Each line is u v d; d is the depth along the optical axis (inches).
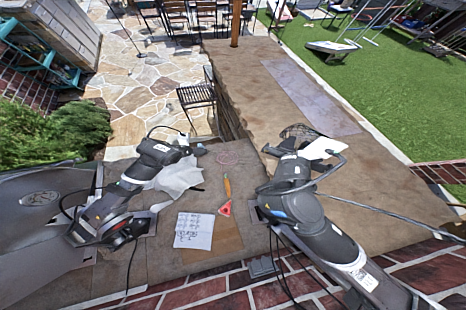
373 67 103.59
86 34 95.69
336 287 11.76
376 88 90.31
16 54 67.86
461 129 74.68
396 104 83.93
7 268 11.74
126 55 104.97
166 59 103.40
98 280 16.92
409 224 15.61
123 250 18.41
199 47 112.99
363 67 102.56
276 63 30.77
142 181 8.42
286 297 11.73
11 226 12.49
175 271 17.48
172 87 88.07
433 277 10.85
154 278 17.11
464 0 91.86
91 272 17.27
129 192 8.36
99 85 87.60
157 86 88.24
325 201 16.64
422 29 115.40
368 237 14.91
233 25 29.35
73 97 81.92
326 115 23.41
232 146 26.61
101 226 8.41
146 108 78.78
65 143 53.36
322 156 6.37
